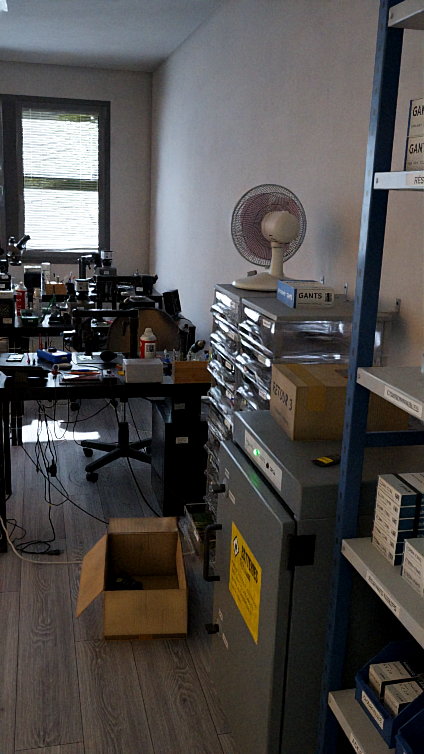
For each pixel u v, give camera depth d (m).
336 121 2.602
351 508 1.461
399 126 2.155
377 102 1.276
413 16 1.163
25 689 2.275
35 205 6.616
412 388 1.239
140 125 6.664
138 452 4.063
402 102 2.134
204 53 4.568
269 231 2.535
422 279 2.045
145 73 6.564
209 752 2.046
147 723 2.149
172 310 4.646
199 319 4.872
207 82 4.506
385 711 1.410
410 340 2.118
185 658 2.459
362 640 1.642
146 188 6.815
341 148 2.564
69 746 2.048
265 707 1.656
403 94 2.127
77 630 2.592
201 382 3.147
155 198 6.545
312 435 1.784
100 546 2.843
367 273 1.343
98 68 6.462
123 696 2.261
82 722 2.143
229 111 4.016
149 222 6.899
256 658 1.718
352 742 1.443
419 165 1.235
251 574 1.743
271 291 2.566
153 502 3.699
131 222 6.860
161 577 2.967
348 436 1.426
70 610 2.715
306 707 1.652
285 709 1.640
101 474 4.042
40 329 4.303
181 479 3.487
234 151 3.933
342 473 1.458
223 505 1.998
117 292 4.609
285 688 1.633
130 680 2.336
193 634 2.595
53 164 6.568
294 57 3.004
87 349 3.368
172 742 2.078
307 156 2.885
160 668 2.401
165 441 3.420
